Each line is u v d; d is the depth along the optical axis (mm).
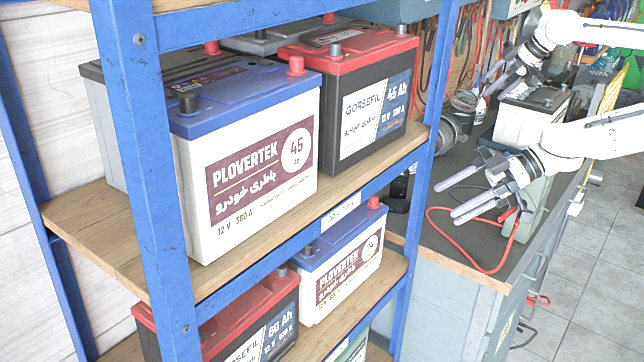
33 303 780
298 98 650
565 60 3035
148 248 503
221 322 778
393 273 1147
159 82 427
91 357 905
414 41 859
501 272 1132
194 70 636
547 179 1135
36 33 649
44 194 725
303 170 718
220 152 562
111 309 914
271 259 675
